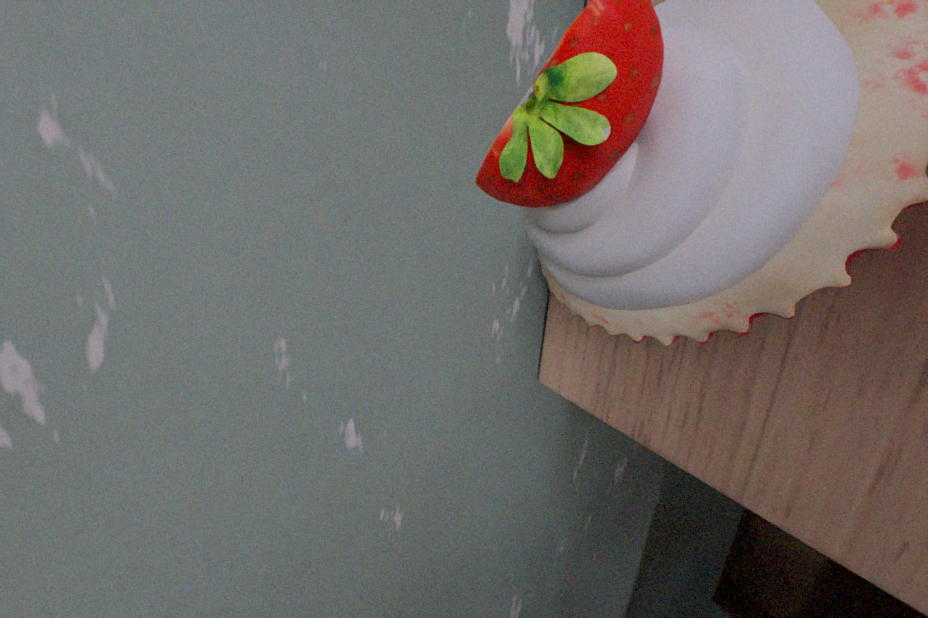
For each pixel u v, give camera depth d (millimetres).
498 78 112
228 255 81
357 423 111
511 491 169
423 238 110
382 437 118
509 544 179
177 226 74
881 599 471
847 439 52
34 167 59
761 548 628
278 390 95
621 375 96
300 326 94
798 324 58
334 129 88
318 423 104
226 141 76
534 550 196
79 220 65
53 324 66
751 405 65
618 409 97
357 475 116
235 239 81
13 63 55
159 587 88
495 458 156
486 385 141
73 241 65
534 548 195
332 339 100
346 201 94
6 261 60
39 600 73
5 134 56
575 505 212
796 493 58
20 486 68
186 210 74
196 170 74
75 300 67
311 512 109
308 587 115
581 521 222
